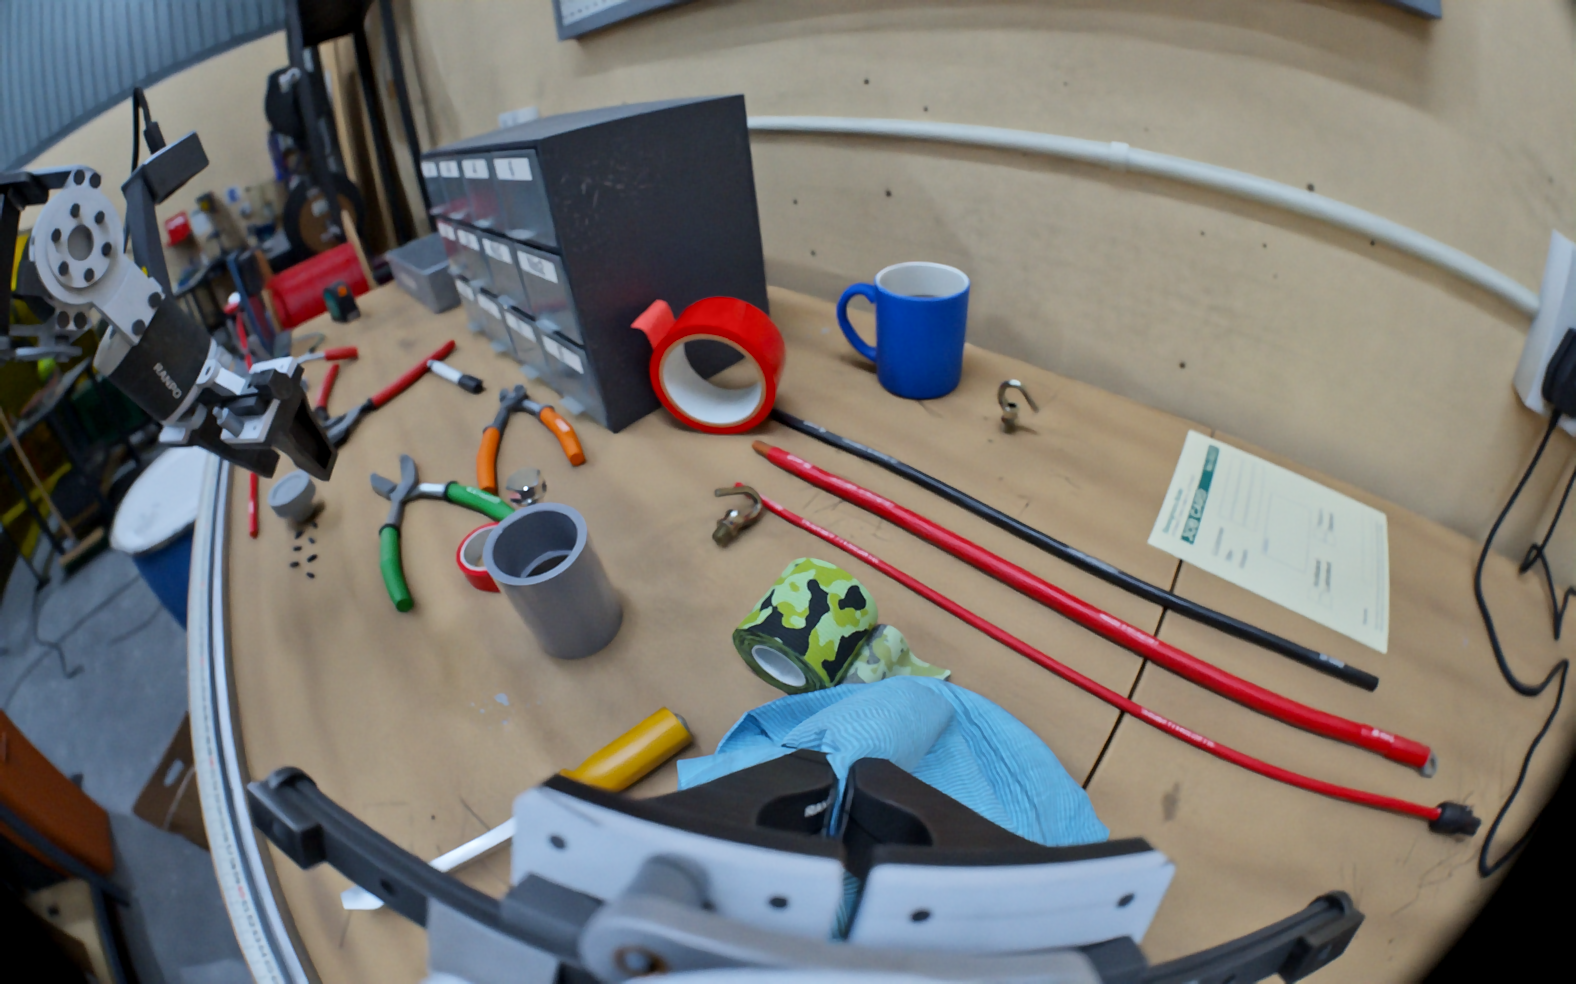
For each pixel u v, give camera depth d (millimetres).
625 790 215
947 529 325
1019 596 285
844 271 653
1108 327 443
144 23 2636
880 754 116
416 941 128
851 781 100
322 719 232
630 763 208
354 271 1105
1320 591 214
